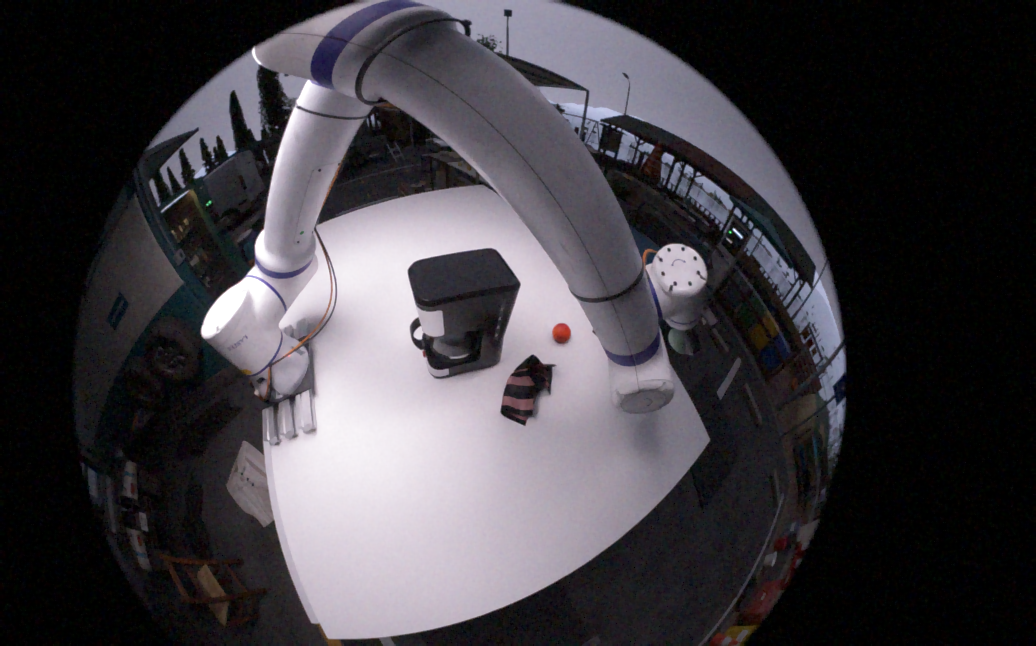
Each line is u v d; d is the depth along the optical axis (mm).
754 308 1518
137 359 642
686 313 273
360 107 150
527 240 937
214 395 1611
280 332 502
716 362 1712
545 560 411
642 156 3282
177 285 725
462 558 423
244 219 4548
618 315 196
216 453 1343
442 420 571
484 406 586
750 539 678
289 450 528
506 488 494
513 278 412
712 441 1297
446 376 614
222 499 1163
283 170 199
